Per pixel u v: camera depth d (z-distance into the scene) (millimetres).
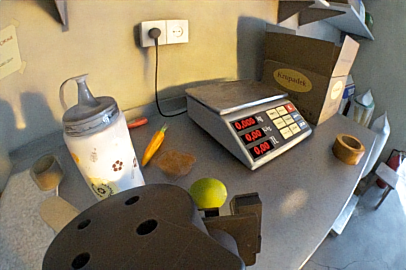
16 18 192
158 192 62
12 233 161
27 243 164
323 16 702
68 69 385
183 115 635
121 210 53
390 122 1158
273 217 290
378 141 990
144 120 570
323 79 502
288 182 363
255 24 698
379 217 962
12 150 329
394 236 756
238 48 716
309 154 447
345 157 401
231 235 136
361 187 1144
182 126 567
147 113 612
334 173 378
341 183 346
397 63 922
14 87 279
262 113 467
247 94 515
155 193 61
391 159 1126
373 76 1205
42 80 342
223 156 442
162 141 493
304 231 257
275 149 412
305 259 212
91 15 351
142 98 587
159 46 530
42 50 303
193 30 566
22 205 230
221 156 442
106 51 436
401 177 1293
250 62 795
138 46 489
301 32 907
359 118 1090
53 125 421
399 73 937
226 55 701
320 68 496
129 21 430
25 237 172
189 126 567
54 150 429
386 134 929
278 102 529
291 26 833
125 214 50
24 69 285
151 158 428
